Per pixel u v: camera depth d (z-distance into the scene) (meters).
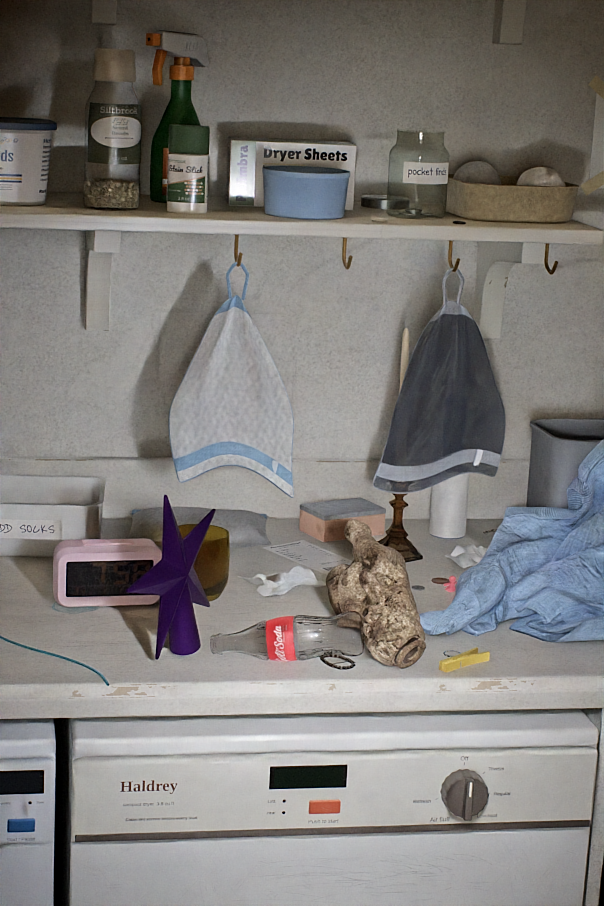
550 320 2.621
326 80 2.484
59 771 2.298
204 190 2.243
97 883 1.952
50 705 1.905
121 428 2.553
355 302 2.566
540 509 2.293
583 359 2.644
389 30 2.482
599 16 2.526
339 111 2.497
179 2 2.426
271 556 2.417
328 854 1.990
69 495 2.494
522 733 1.993
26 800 1.910
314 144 2.368
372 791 1.975
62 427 2.538
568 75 2.539
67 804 2.033
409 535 2.551
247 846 1.971
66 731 2.079
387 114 2.509
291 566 2.376
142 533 2.388
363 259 2.553
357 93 2.496
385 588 2.056
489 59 2.515
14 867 1.931
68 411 2.534
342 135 2.506
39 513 2.345
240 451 2.267
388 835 1.998
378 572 2.087
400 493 2.320
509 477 2.647
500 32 2.468
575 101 2.550
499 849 2.024
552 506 2.400
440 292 2.583
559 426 2.497
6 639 2.032
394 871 2.009
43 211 2.193
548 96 2.541
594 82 2.545
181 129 2.222
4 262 2.470
